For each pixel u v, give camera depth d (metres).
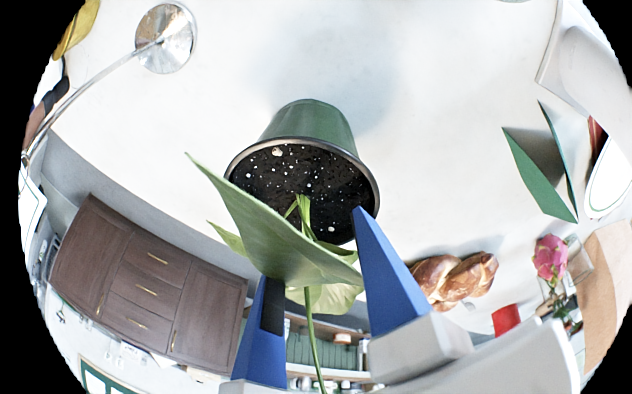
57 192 1.374
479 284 0.363
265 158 0.152
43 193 1.361
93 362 0.931
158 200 0.304
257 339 0.093
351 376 2.077
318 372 0.108
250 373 0.079
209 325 1.606
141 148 0.241
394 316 0.058
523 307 0.673
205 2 0.142
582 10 0.089
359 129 0.231
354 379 2.031
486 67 0.177
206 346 1.490
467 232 0.341
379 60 0.184
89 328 0.944
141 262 1.468
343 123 0.195
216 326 1.640
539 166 0.249
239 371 0.082
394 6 0.151
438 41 0.167
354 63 0.186
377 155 0.251
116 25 0.134
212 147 0.245
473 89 0.194
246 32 0.166
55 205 1.524
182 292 1.593
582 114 0.179
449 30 0.159
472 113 0.211
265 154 0.148
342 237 0.202
